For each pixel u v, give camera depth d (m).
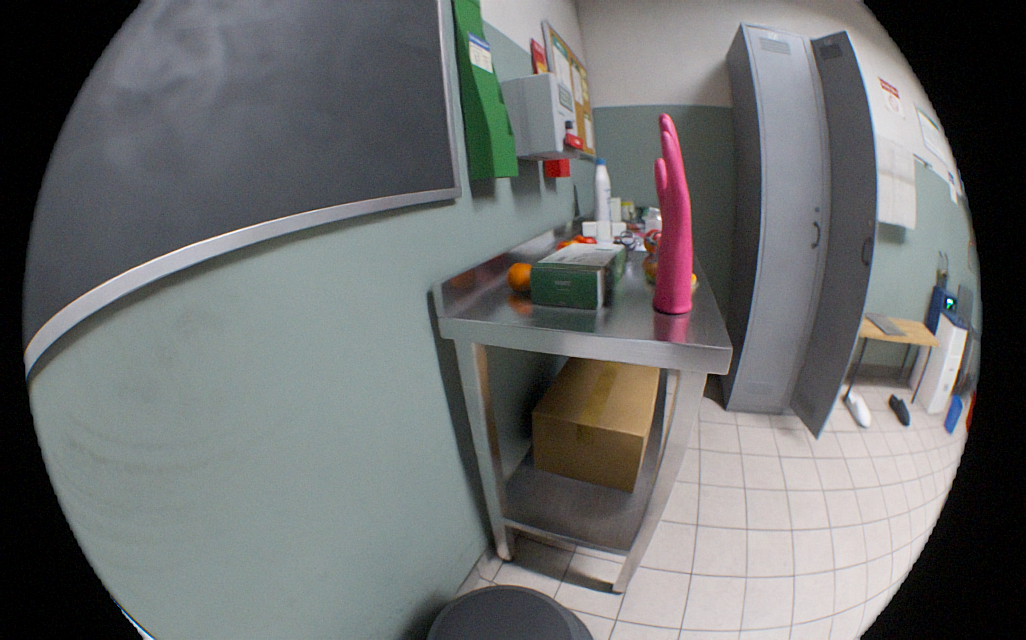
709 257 1.578
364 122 0.359
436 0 0.408
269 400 0.301
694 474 1.072
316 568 0.335
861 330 0.978
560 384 0.914
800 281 0.996
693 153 1.406
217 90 0.180
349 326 0.403
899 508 0.395
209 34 0.138
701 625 0.522
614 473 0.760
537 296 0.548
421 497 0.562
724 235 1.492
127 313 0.153
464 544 0.726
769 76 0.742
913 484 0.410
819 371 0.964
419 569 0.557
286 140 0.270
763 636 0.384
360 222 0.400
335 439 0.387
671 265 0.440
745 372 1.251
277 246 0.298
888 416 0.861
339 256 0.377
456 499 0.678
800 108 0.729
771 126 0.835
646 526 0.543
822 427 0.901
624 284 0.614
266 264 0.289
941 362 0.553
